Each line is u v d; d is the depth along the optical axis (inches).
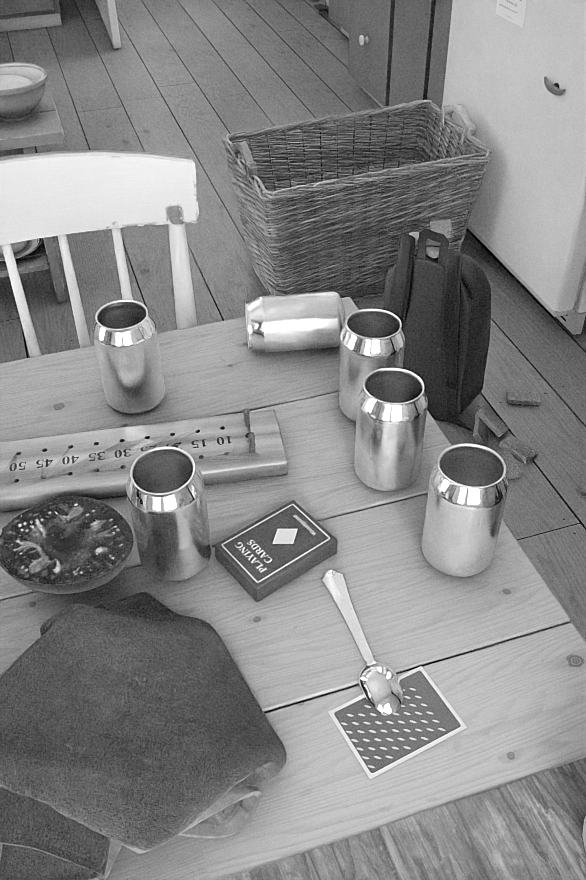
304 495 33.92
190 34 168.43
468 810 24.57
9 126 86.79
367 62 133.53
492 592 30.30
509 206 92.86
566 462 78.33
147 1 184.94
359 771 25.52
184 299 46.57
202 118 137.72
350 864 23.51
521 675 27.85
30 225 43.28
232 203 116.21
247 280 101.81
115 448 34.89
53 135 85.82
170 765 23.55
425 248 72.67
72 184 42.95
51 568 29.42
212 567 31.29
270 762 24.13
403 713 26.87
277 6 181.15
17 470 34.02
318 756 25.88
